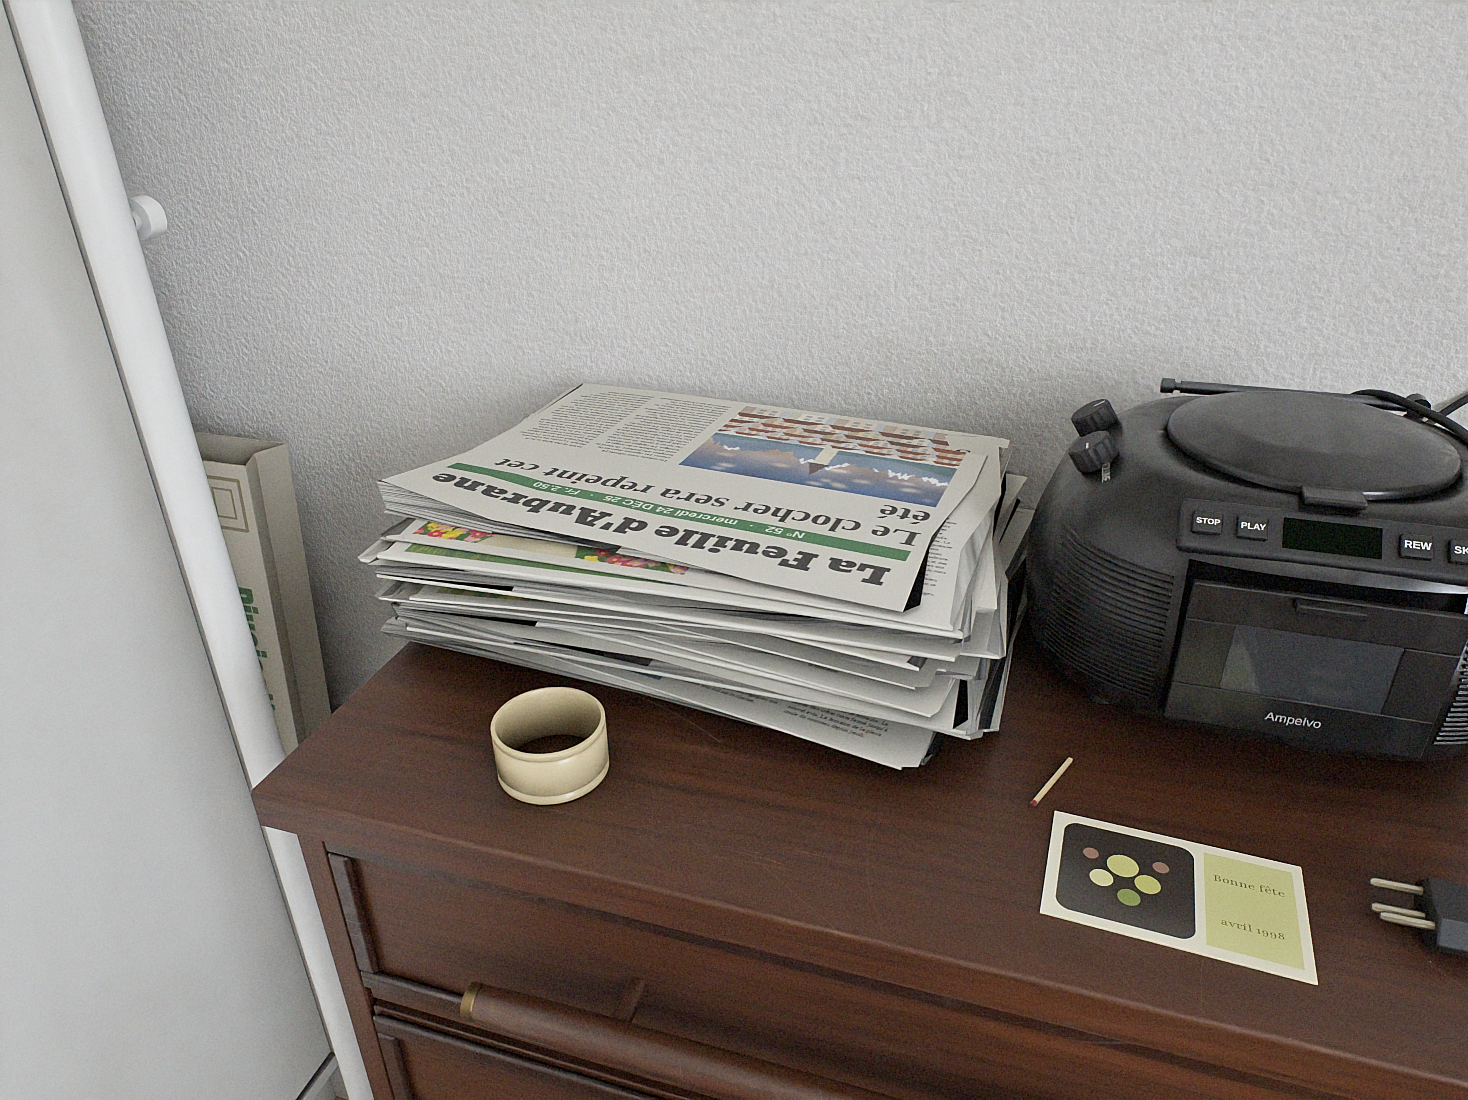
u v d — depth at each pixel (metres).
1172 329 0.699
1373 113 0.609
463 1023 0.586
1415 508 0.464
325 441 0.977
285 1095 1.125
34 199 0.716
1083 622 0.519
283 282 0.907
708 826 0.482
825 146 0.713
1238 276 0.671
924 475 0.638
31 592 0.754
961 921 0.430
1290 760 0.516
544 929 0.513
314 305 0.908
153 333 0.590
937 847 0.468
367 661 1.102
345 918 0.565
